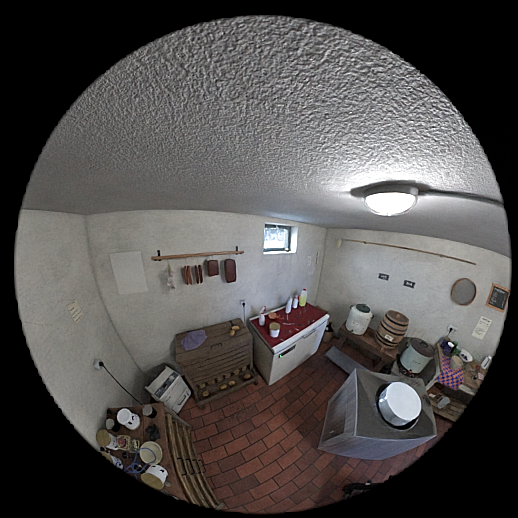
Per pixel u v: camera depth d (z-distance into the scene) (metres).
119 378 0.541
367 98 0.067
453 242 0.596
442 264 0.736
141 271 0.851
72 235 0.363
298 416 0.890
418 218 0.468
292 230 1.839
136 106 0.066
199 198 0.652
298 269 1.971
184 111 0.112
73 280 0.371
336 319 2.137
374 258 1.516
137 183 0.326
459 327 0.468
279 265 1.717
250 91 0.094
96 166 0.143
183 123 0.137
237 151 0.249
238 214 1.230
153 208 0.760
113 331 0.712
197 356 0.906
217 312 1.364
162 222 0.870
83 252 0.482
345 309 1.975
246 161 0.298
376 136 0.128
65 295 0.286
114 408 0.276
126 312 0.811
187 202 0.717
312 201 0.655
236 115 0.139
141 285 0.869
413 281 1.061
